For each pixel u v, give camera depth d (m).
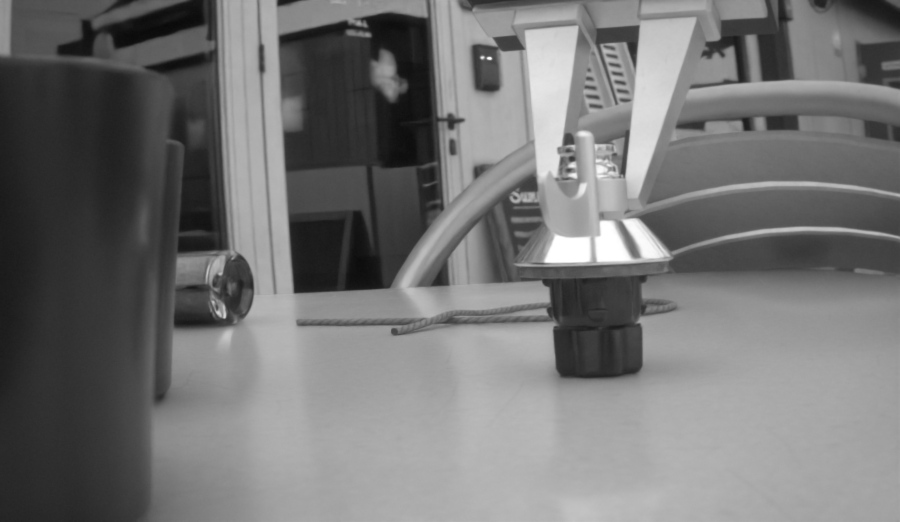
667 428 0.241
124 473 0.166
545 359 0.370
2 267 0.142
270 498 0.194
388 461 0.222
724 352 0.362
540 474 0.204
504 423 0.259
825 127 6.164
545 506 0.181
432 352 0.405
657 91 0.353
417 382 0.331
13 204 0.142
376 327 0.509
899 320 0.424
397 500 0.190
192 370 0.378
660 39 0.363
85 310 0.154
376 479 0.206
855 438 0.215
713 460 0.206
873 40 7.071
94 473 0.158
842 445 0.209
